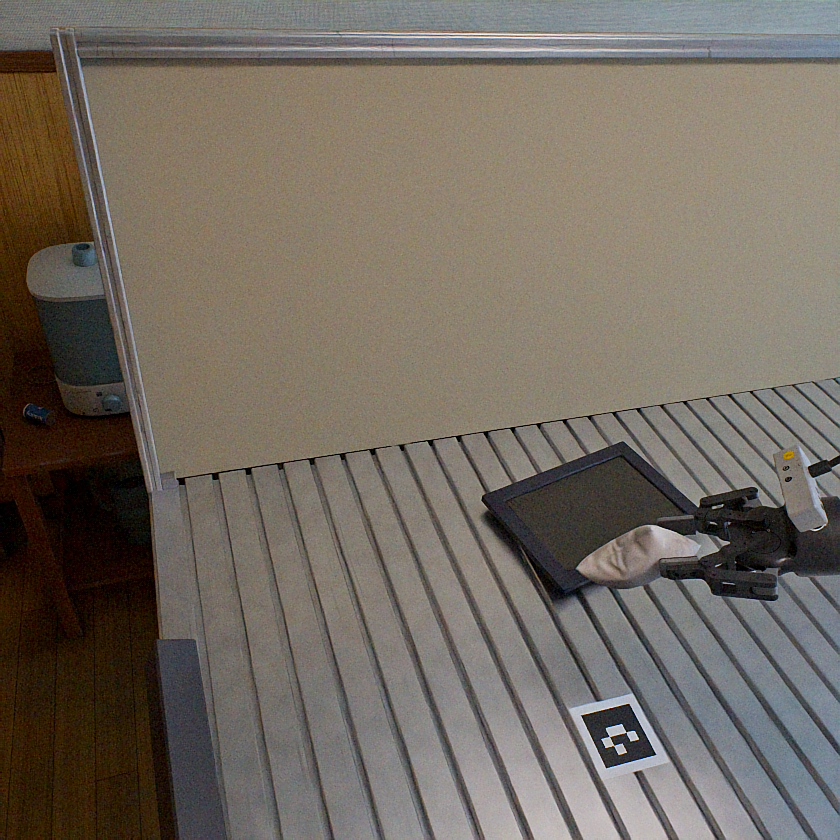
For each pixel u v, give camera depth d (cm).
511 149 88.2
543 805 75.2
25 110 129.7
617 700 84.7
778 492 113.2
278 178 81.9
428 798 74.8
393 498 106.6
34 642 161.8
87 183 74.3
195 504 101.8
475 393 112.3
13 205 139.0
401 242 91.7
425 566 97.0
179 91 73.3
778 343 126.6
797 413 129.9
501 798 75.4
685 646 91.8
